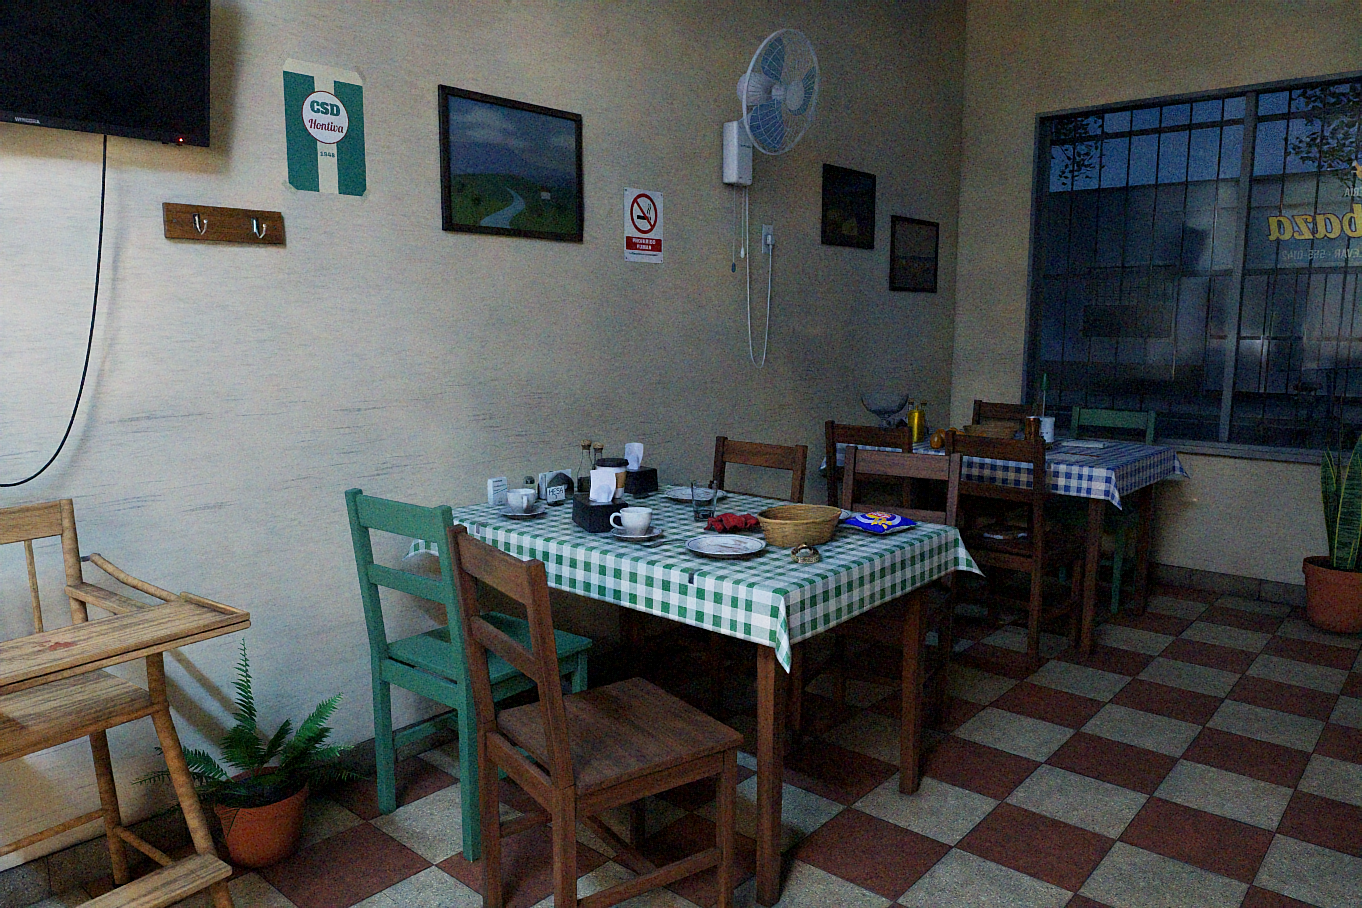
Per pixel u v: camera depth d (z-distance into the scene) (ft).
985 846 7.725
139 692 5.995
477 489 9.623
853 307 14.688
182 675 7.590
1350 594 12.816
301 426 8.146
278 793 7.519
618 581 7.265
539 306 9.995
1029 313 16.413
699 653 12.225
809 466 14.193
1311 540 14.017
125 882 7.066
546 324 10.091
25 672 4.516
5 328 6.457
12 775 6.745
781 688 6.696
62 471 6.806
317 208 8.058
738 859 7.547
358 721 8.847
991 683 11.212
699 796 8.548
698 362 12.030
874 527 7.843
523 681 7.781
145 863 7.438
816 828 8.009
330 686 8.594
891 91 14.916
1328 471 13.246
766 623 6.368
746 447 10.979
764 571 6.796
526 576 5.395
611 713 6.752
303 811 7.655
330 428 8.350
